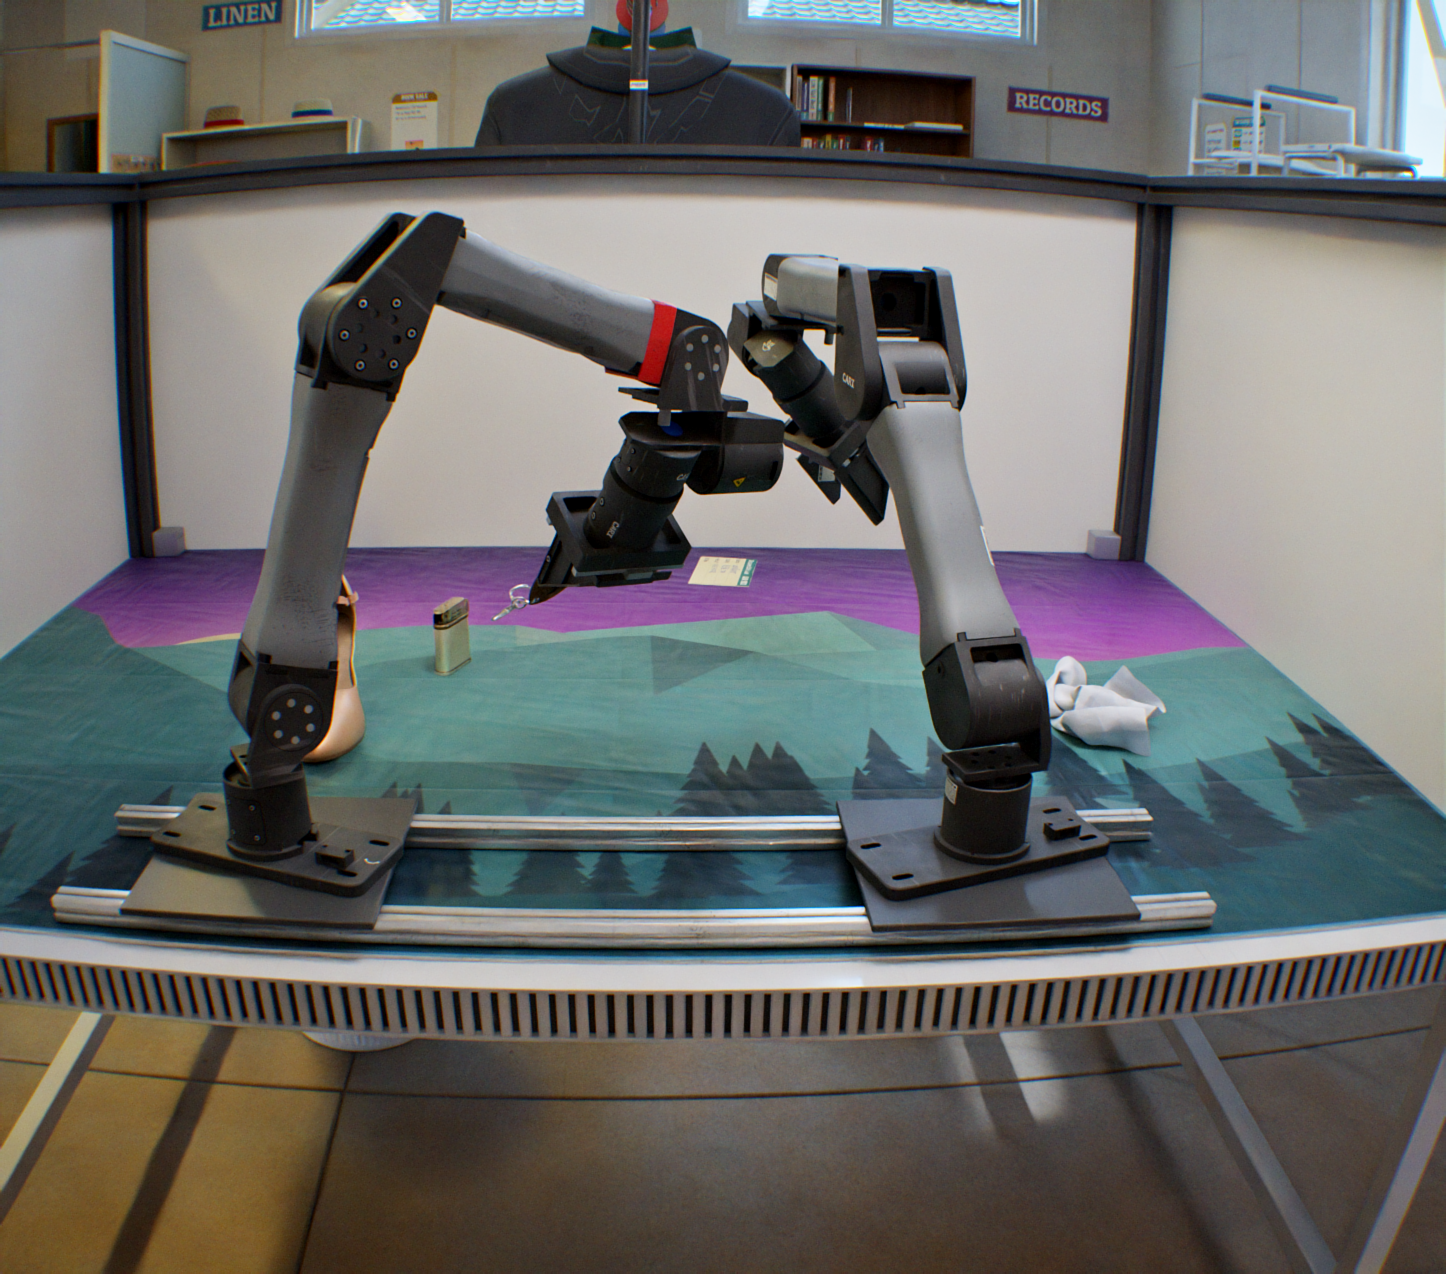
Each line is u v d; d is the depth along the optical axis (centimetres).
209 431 169.6
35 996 78.0
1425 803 105.4
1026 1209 150.7
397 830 92.6
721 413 96.9
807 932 84.5
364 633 142.2
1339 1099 167.8
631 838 96.7
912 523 92.6
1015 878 88.6
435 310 166.8
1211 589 157.6
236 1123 158.8
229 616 146.8
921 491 92.2
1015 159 551.2
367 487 174.2
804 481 178.3
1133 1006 83.4
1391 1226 100.6
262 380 167.9
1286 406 134.9
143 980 78.0
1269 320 137.7
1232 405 149.5
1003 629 88.9
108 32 407.5
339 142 522.6
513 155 156.8
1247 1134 132.4
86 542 155.0
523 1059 179.4
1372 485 116.6
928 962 83.6
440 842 95.4
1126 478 177.4
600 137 180.1
